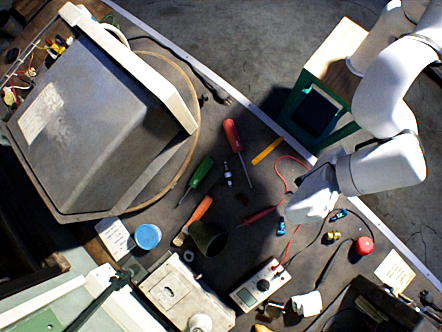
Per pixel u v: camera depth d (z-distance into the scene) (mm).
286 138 656
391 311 368
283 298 584
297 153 647
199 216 622
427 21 232
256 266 606
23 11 1754
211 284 607
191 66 711
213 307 517
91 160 382
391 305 379
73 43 433
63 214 386
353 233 595
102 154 382
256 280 564
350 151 1512
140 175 610
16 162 678
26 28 851
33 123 408
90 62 418
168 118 478
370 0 1705
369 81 270
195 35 1760
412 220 1386
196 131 637
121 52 400
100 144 385
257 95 1631
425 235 1356
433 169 1426
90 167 380
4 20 1746
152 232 601
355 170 315
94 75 411
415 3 388
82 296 493
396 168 260
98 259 647
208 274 613
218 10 1788
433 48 215
